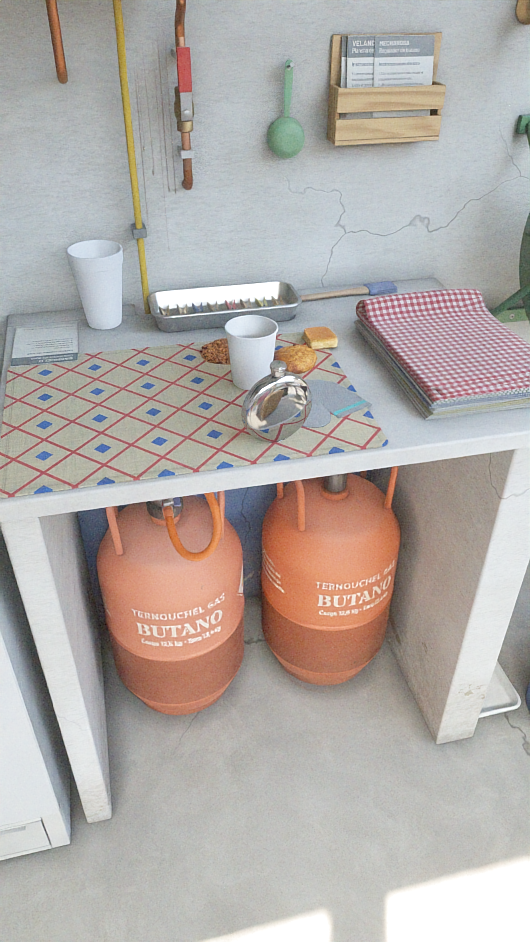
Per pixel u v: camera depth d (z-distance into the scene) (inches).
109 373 43.90
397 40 45.63
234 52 44.41
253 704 64.42
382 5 44.81
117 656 60.12
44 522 39.23
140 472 35.88
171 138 46.48
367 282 56.05
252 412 36.10
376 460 37.97
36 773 47.43
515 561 48.59
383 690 65.75
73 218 47.99
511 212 55.41
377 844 54.66
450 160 51.78
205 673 58.94
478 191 53.72
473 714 59.63
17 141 44.50
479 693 57.84
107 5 41.46
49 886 52.07
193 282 52.66
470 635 52.61
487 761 60.23
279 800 57.34
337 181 50.73
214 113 46.20
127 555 53.20
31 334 47.98
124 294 51.97
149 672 58.04
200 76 44.75
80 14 41.41
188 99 43.27
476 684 56.90
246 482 36.75
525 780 58.93
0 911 50.74
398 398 42.07
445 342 44.66
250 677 66.75
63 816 52.24
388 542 57.05
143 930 49.85
